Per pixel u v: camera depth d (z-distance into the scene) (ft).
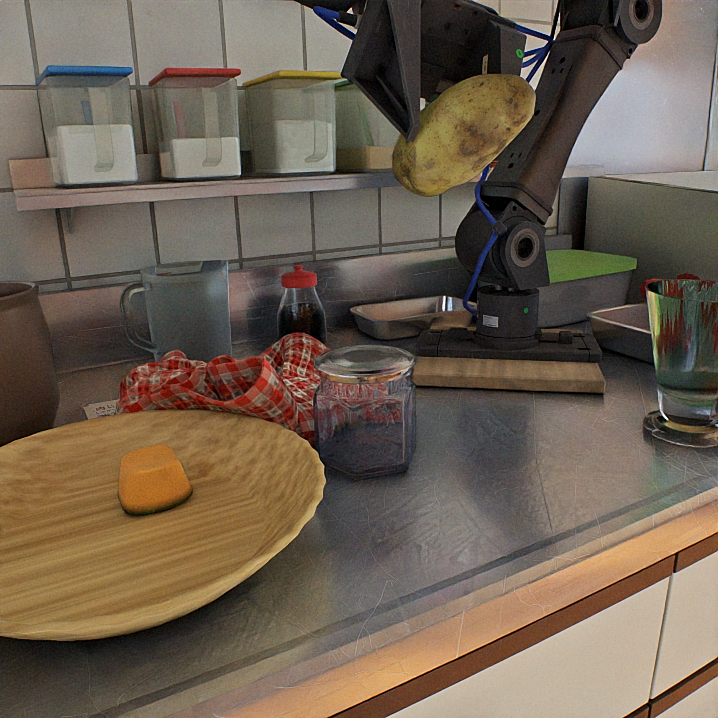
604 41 2.000
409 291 2.938
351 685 0.969
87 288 2.286
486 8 1.530
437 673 1.062
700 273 2.812
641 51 3.306
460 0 1.479
